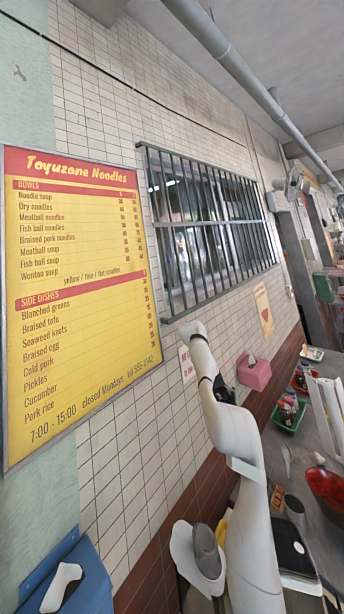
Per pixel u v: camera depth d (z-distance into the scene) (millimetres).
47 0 921
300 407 1314
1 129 669
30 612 449
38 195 692
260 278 1751
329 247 4642
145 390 793
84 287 723
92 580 483
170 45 1588
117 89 1095
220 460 965
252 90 1628
